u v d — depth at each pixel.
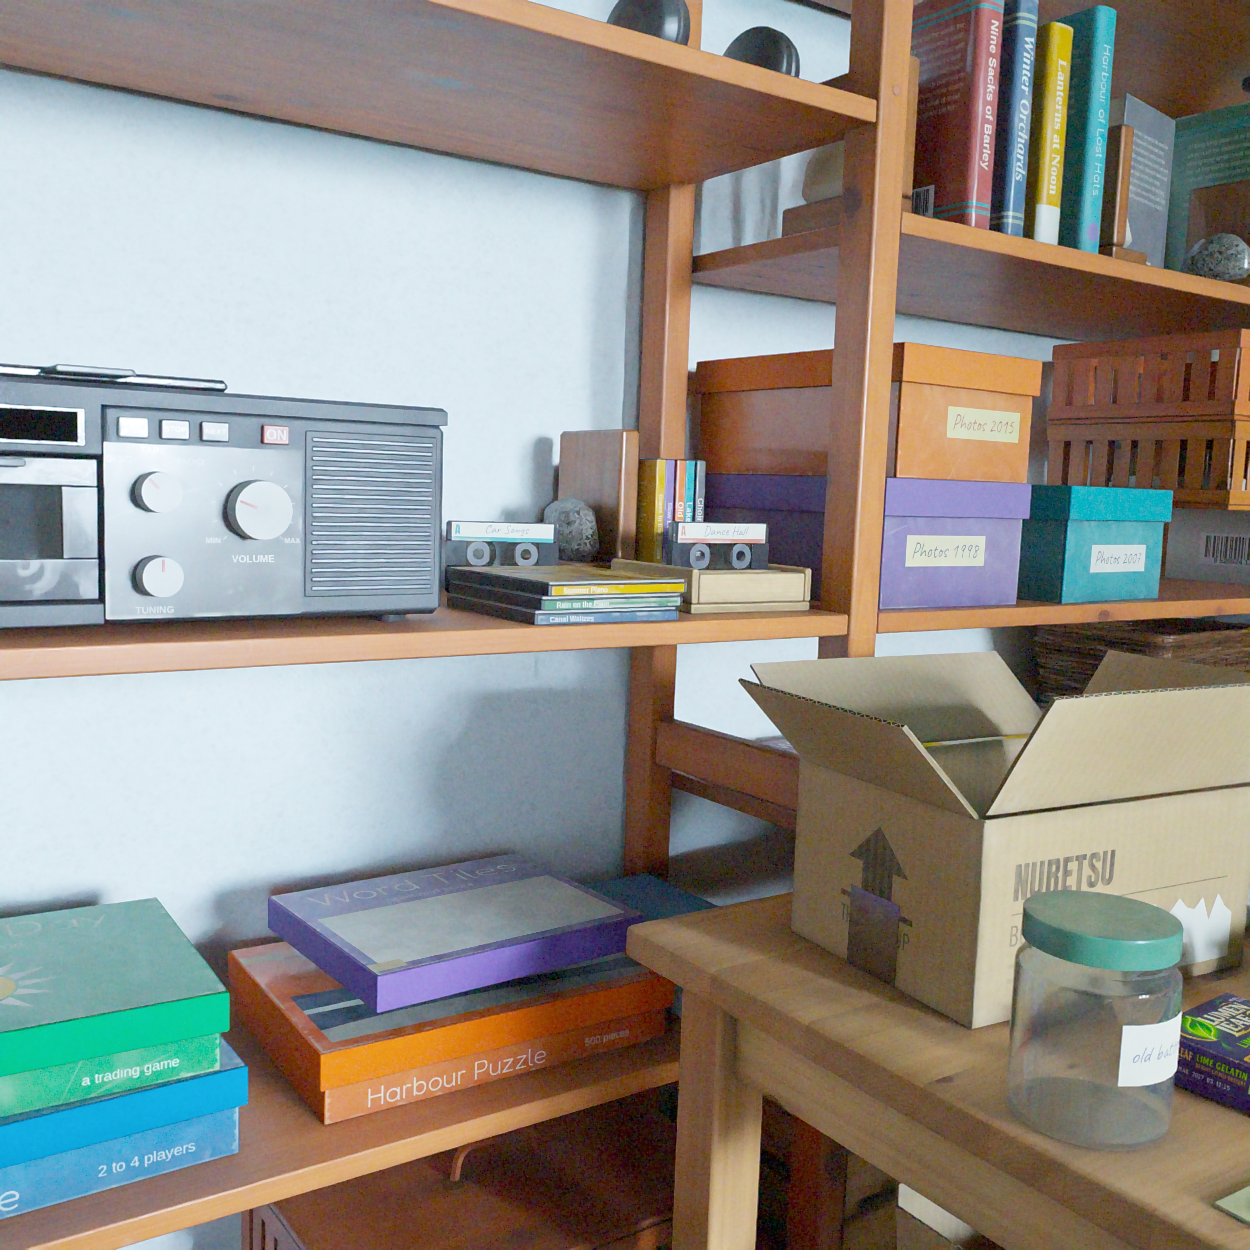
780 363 1.179
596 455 1.151
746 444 1.229
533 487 1.235
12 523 0.738
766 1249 1.171
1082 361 1.488
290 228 1.070
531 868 1.125
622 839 1.347
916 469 1.088
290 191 1.066
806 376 1.152
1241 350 1.331
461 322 1.170
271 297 1.068
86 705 1.021
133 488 0.742
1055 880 0.753
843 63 1.397
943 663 1.006
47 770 1.010
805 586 1.049
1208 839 0.818
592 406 1.262
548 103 0.969
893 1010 0.760
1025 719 0.987
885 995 0.782
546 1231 0.991
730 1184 0.879
